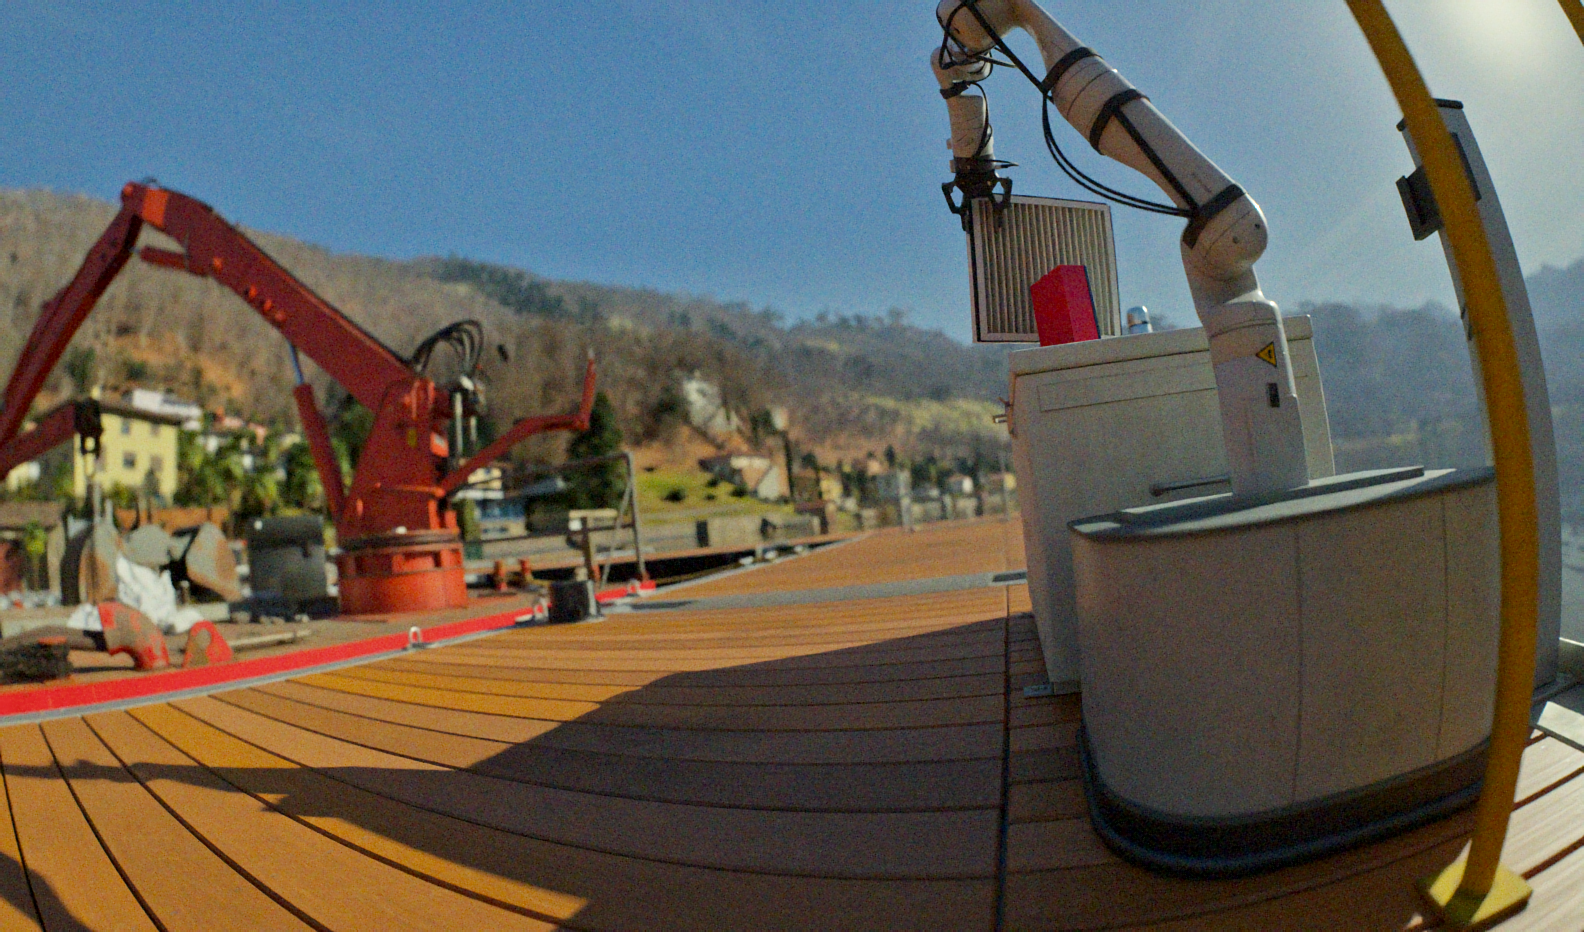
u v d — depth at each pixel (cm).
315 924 39.0
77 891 25.1
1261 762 39.0
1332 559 38.2
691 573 1041.3
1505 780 21.3
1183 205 58.3
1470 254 24.3
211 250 338.9
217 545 474.9
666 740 101.7
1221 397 61.0
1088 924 39.4
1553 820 21.6
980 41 68.5
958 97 99.2
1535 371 41.9
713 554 1031.6
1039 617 111.6
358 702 128.3
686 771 86.4
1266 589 39.9
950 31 70.4
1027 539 147.0
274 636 212.7
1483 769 31.2
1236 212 55.5
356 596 335.8
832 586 324.1
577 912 48.5
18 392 261.5
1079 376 93.9
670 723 111.3
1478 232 23.5
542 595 426.6
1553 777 26.0
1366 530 37.3
